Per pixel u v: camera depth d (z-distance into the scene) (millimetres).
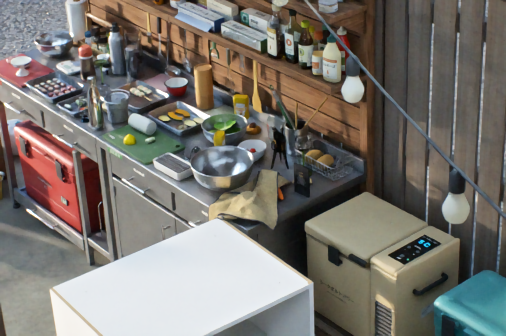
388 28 4584
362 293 4505
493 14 4130
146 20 5909
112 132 5321
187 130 5272
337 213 4695
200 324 3995
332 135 5027
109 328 3999
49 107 5608
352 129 4904
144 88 5656
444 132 4538
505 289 4268
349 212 4698
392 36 4582
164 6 5465
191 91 5691
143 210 5256
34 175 6178
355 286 4526
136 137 5266
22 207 6468
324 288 4699
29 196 6351
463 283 4309
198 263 4323
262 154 5022
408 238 4511
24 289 5770
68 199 5943
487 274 4349
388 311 4414
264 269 4268
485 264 4615
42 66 6009
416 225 4589
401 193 4872
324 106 5001
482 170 4445
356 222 4629
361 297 4520
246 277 4229
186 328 3978
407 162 4772
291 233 4767
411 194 4822
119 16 6108
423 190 4754
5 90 6002
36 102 5683
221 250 4392
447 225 4719
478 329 4086
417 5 4413
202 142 5220
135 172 5190
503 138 4303
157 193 5096
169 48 5828
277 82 5209
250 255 4353
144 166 5051
